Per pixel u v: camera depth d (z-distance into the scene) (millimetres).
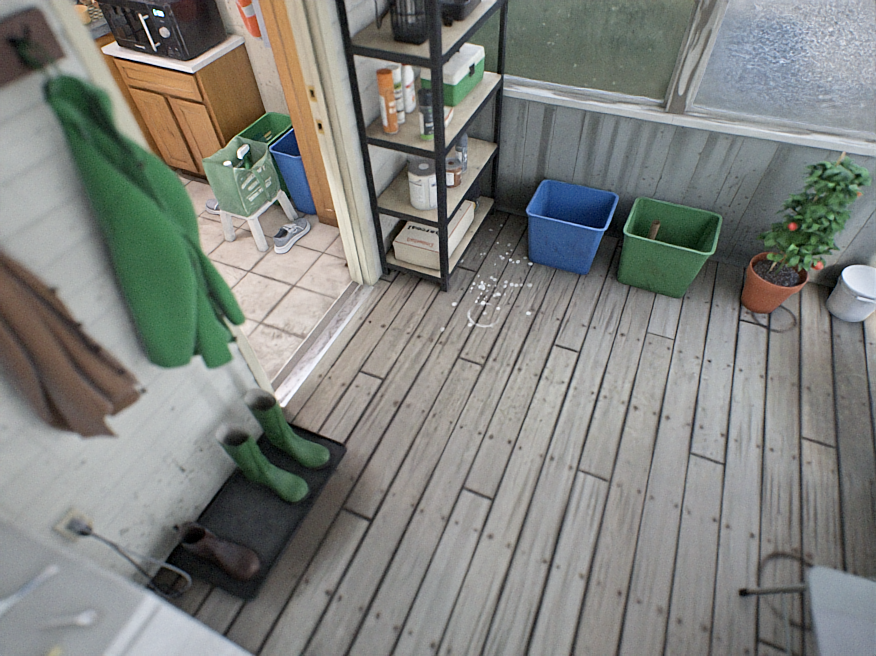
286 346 2678
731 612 1878
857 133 2405
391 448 2294
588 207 3002
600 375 2535
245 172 2874
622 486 2173
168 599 1928
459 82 2469
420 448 2292
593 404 2428
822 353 2610
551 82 2760
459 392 2480
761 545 2024
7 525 1250
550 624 1854
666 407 2417
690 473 2209
